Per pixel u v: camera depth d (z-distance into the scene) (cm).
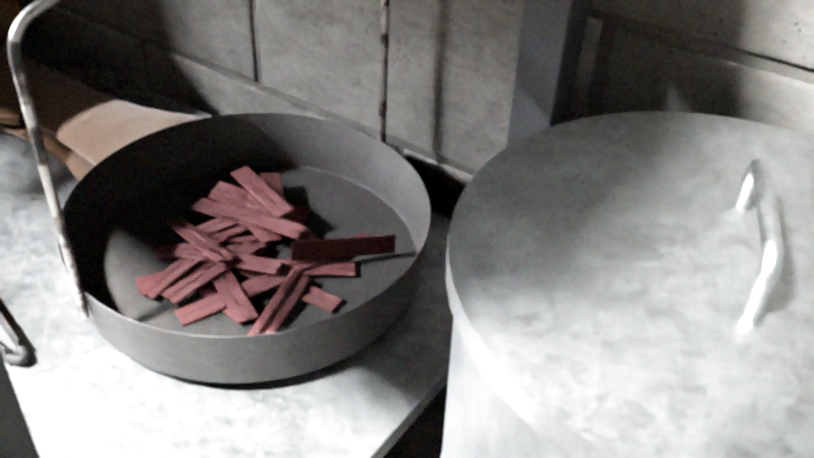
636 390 37.1
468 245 44.8
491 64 78.2
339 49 88.1
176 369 67.3
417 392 69.9
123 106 96.7
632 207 47.3
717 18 64.1
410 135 88.6
